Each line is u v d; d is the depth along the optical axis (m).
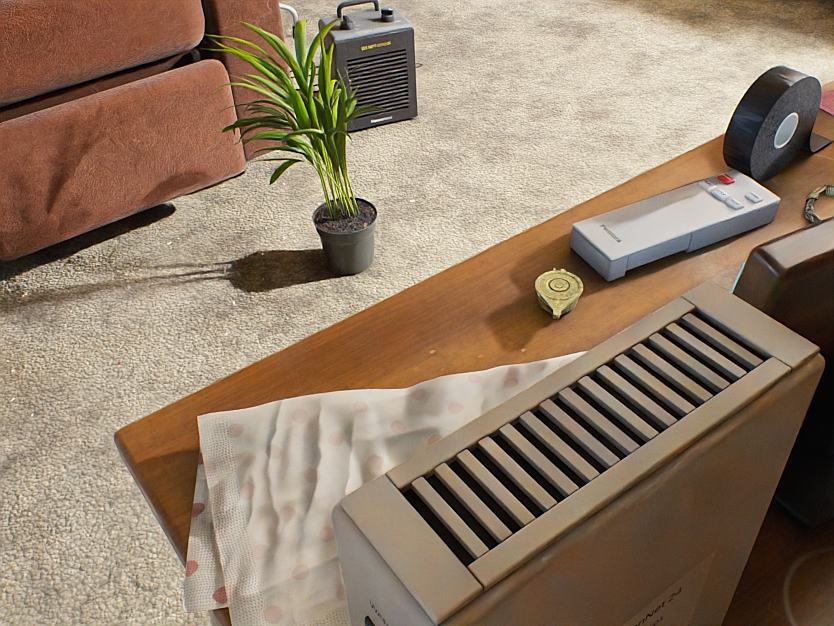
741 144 0.619
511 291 0.567
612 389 0.242
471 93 2.080
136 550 1.116
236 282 1.545
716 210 0.592
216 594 0.402
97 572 1.094
